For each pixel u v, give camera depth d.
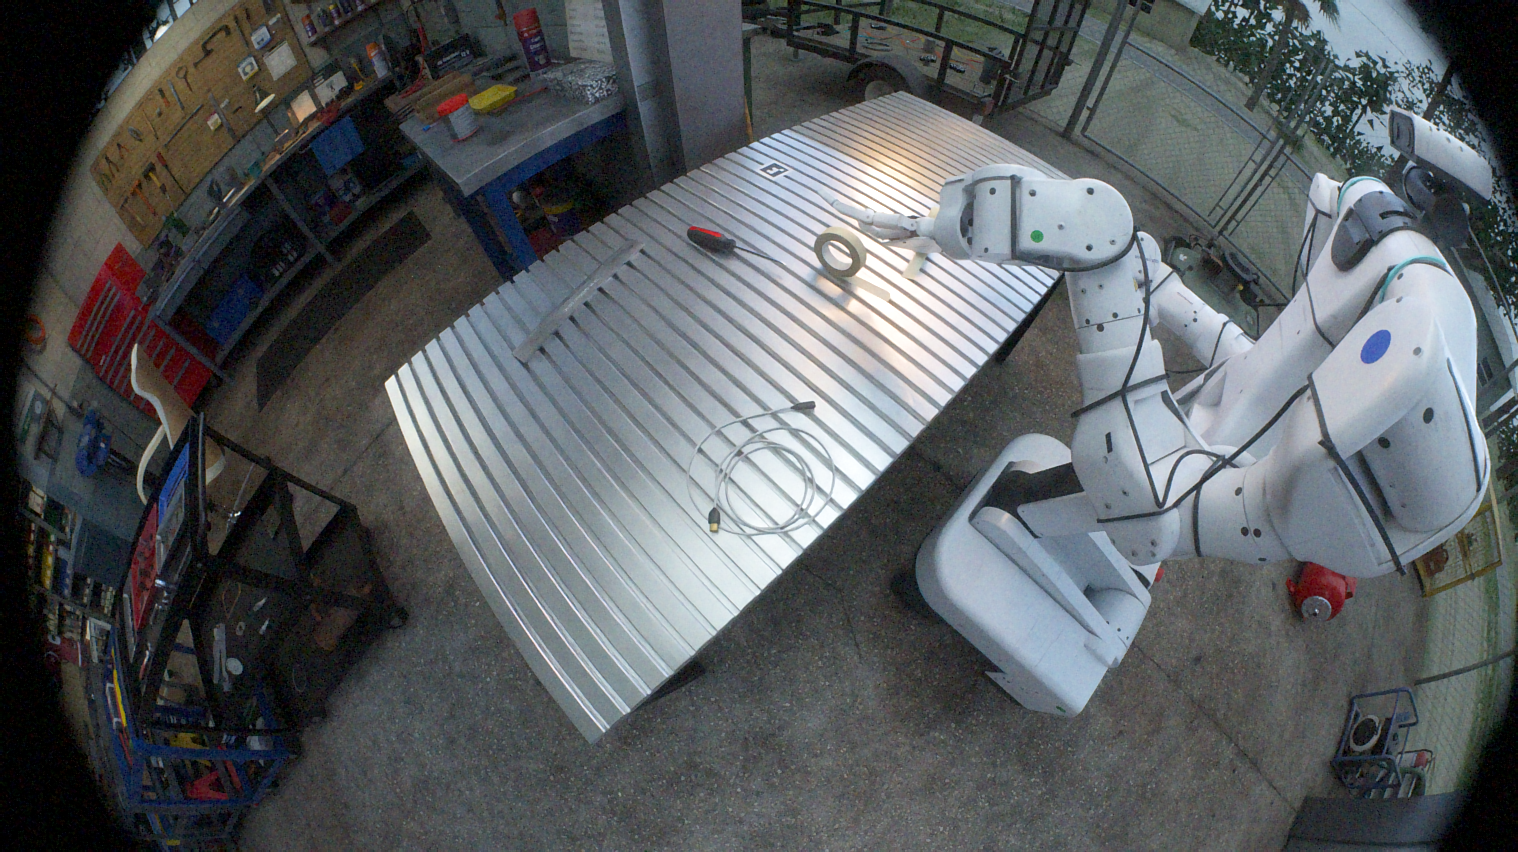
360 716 0.938
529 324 0.656
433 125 0.773
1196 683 1.040
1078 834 0.869
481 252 1.792
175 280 0.792
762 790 0.979
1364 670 0.881
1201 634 1.112
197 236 0.857
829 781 0.992
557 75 0.721
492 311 0.670
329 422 1.399
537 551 0.520
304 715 0.763
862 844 0.910
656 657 0.474
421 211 2.010
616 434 0.577
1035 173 0.341
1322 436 0.143
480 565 0.496
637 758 1.002
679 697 1.081
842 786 0.986
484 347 0.639
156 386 0.499
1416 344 0.071
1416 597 0.953
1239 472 0.248
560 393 0.602
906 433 0.587
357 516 1.109
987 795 0.957
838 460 0.567
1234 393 0.358
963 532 0.901
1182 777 0.898
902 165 0.859
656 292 0.681
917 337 0.652
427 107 0.748
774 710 1.074
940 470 1.366
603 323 0.669
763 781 0.990
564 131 0.712
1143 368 0.327
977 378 1.513
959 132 0.957
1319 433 0.146
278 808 0.646
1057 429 1.437
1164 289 0.556
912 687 1.100
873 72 1.963
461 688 1.037
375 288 1.736
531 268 0.712
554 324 0.648
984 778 0.980
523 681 1.068
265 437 1.358
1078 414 0.390
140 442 0.812
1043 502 0.744
